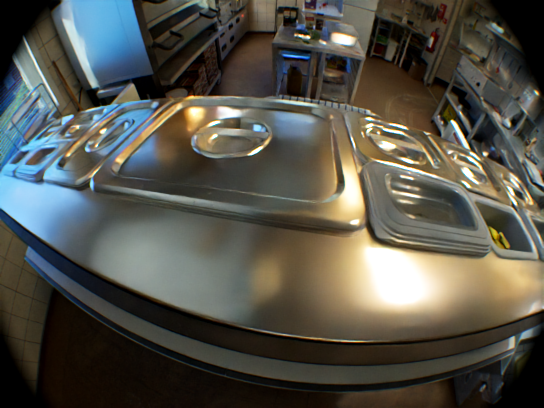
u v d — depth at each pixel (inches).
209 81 86.53
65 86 42.54
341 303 5.32
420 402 35.01
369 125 12.60
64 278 13.11
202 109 13.19
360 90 100.90
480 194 8.38
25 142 26.47
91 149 10.05
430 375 9.76
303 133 11.00
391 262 5.88
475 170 10.22
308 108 13.13
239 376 10.86
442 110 99.67
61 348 39.48
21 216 6.67
